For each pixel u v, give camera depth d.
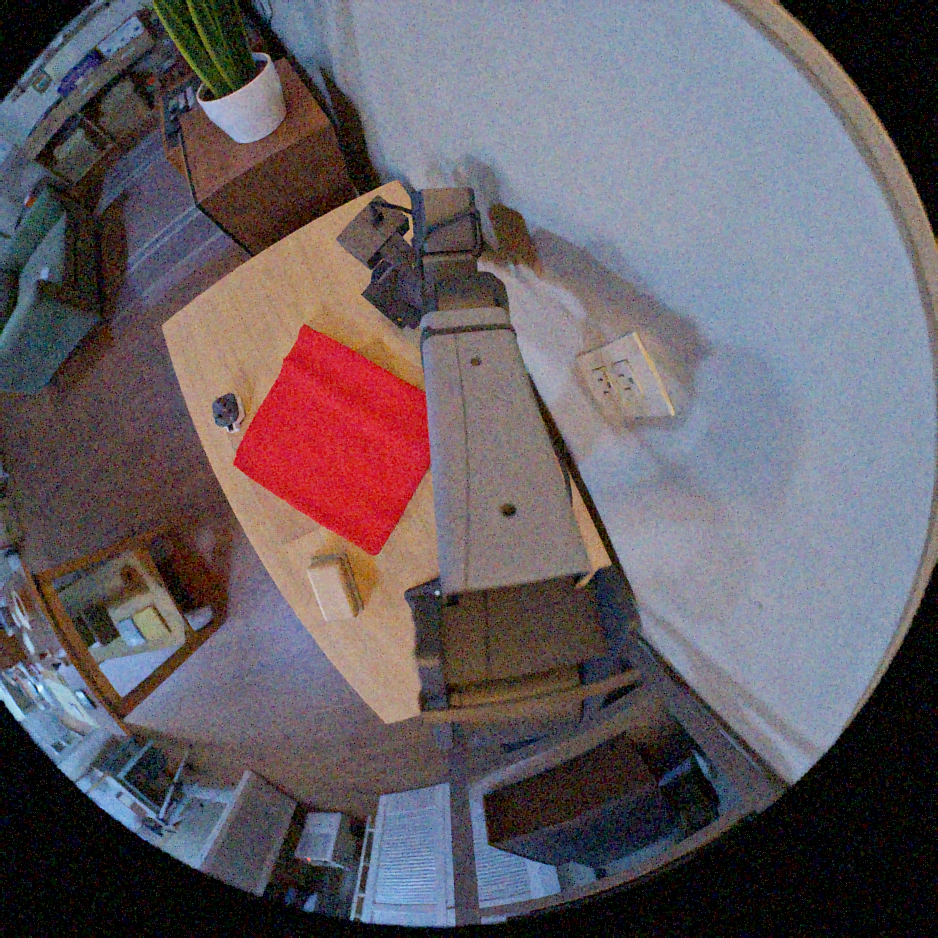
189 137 0.493
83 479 1.304
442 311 0.221
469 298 0.235
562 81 0.139
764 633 0.165
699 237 0.130
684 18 0.052
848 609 0.073
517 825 0.270
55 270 0.929
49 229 0.955
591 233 0.213
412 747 1.242
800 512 0.121
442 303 0.235
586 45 0.105
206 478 1.311
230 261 1.357
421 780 1.224
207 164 0.488
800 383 0.105
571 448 0.501
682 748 0.380
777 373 0.118
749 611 0.186
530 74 0.155
